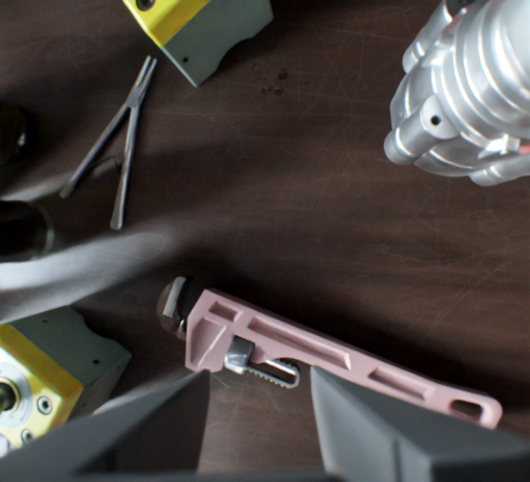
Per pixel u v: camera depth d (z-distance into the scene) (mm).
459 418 57
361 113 220
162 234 256
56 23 268
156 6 172
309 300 233
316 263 231
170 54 199
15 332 218
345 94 222
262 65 233
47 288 281
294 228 233
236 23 211
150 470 60
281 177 234
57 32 268
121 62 257
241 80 237
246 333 222
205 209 247
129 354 262
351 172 223
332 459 85
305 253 232
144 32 252
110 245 266
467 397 199
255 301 242
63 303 278
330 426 87
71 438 52
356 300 226
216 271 247
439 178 212
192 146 247
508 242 205
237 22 211
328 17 222
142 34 252
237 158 240
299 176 231
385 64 216
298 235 233
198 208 248
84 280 273
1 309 293
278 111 232
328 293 230
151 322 261
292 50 228
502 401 209
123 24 255
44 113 274
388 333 223
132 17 253
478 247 209
